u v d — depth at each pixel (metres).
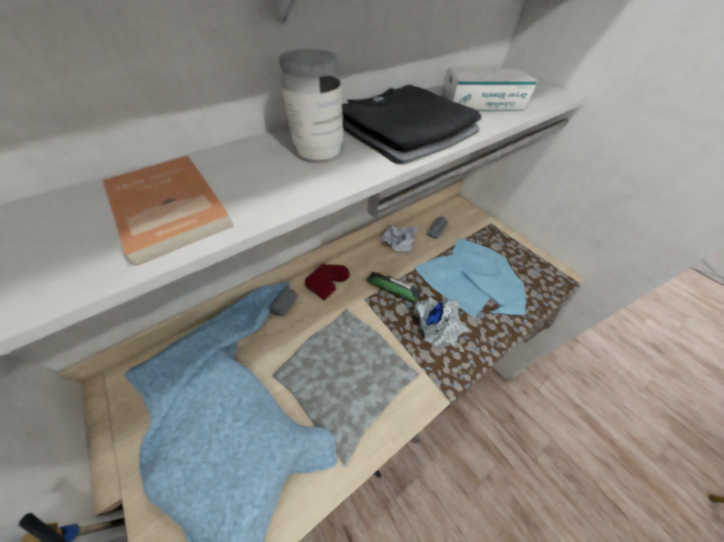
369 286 0.932
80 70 0.379
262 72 0.507
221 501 0.488
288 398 0.708
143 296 0.674
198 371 0.629
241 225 0.401
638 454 1.429
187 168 0.449
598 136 0.766
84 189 0.445
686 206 0.690
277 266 0.892
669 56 0.604
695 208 0.679
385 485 1.327
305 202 0.437
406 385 0.731
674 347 1.803
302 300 0.892
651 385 1.648
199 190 0.414
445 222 1.118
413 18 0.606
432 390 0.728
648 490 1.337
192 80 0.456
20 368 0.585
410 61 0.674
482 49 0.786
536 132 0.744
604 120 0.740
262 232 0.396
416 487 1.324
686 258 0.736
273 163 0.505
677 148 0.657
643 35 0.619
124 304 0.659
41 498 0.490
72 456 0.588
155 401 0.580
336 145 0.497
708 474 1.382
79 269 0.345
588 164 0.815
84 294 0.322
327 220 0.885
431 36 0.662
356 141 0.562
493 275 0.956
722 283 2.137
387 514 1.262
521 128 0.645
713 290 2.101
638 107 0.678
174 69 0.434
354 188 0.463
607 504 1.301
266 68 0.506
